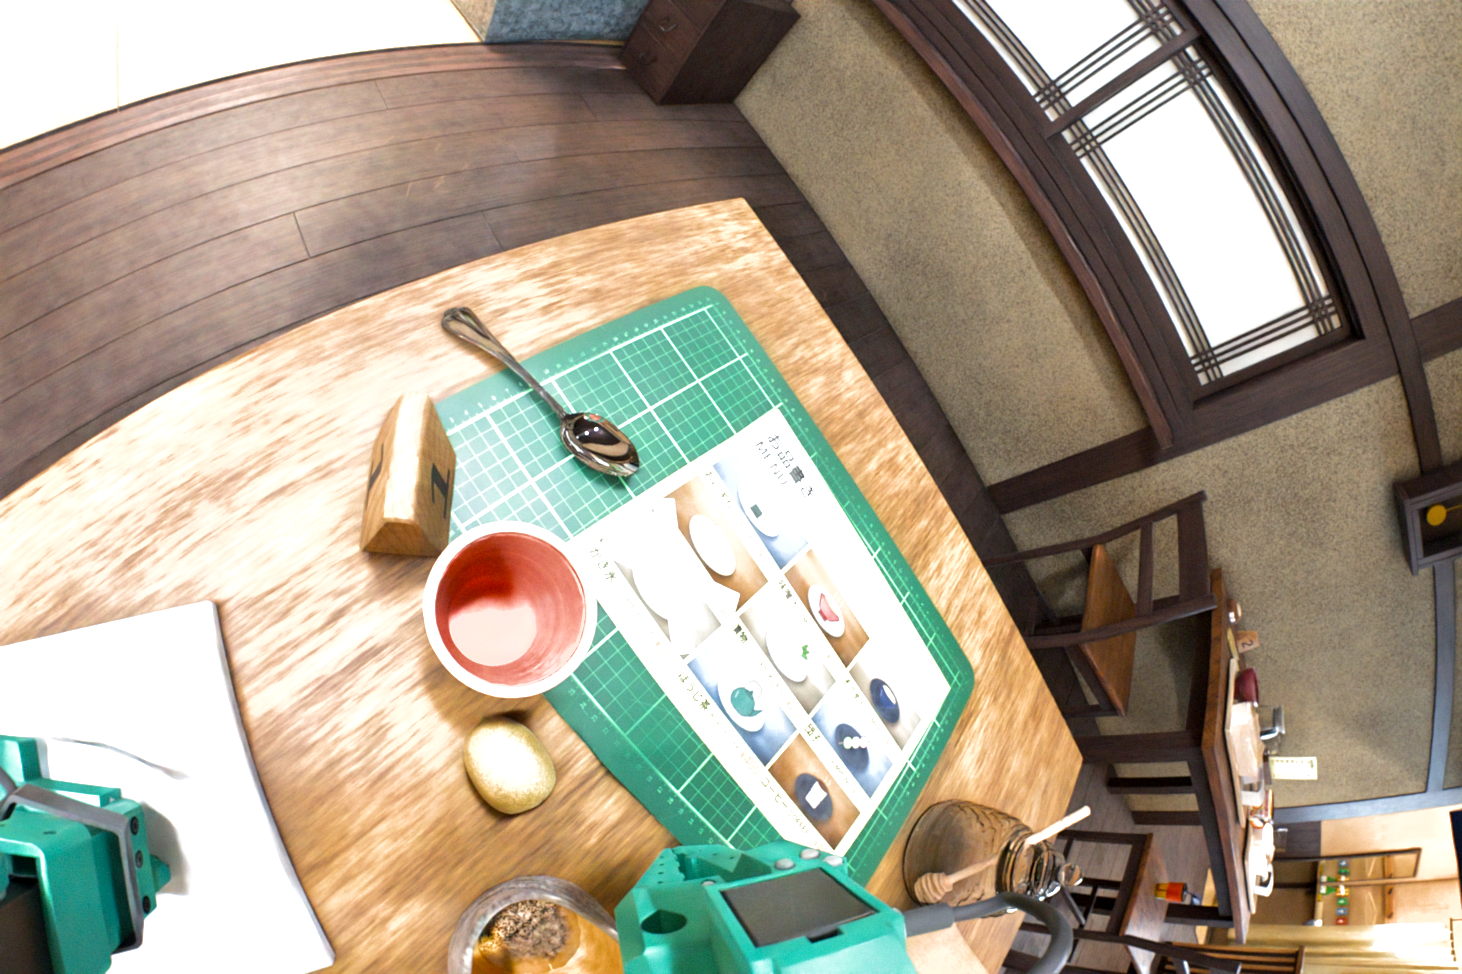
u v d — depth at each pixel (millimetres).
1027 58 1110
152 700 141
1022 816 474
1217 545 1344
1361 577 1017
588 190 1202
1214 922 1066
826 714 366
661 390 367
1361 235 721
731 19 1220
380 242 860
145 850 100
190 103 611
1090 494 1589
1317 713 1229
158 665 147
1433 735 876
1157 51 873
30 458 385
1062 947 71
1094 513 1607
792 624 372
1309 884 2331
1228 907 1030
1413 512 789
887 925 76
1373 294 761
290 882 153
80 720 113
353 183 843
